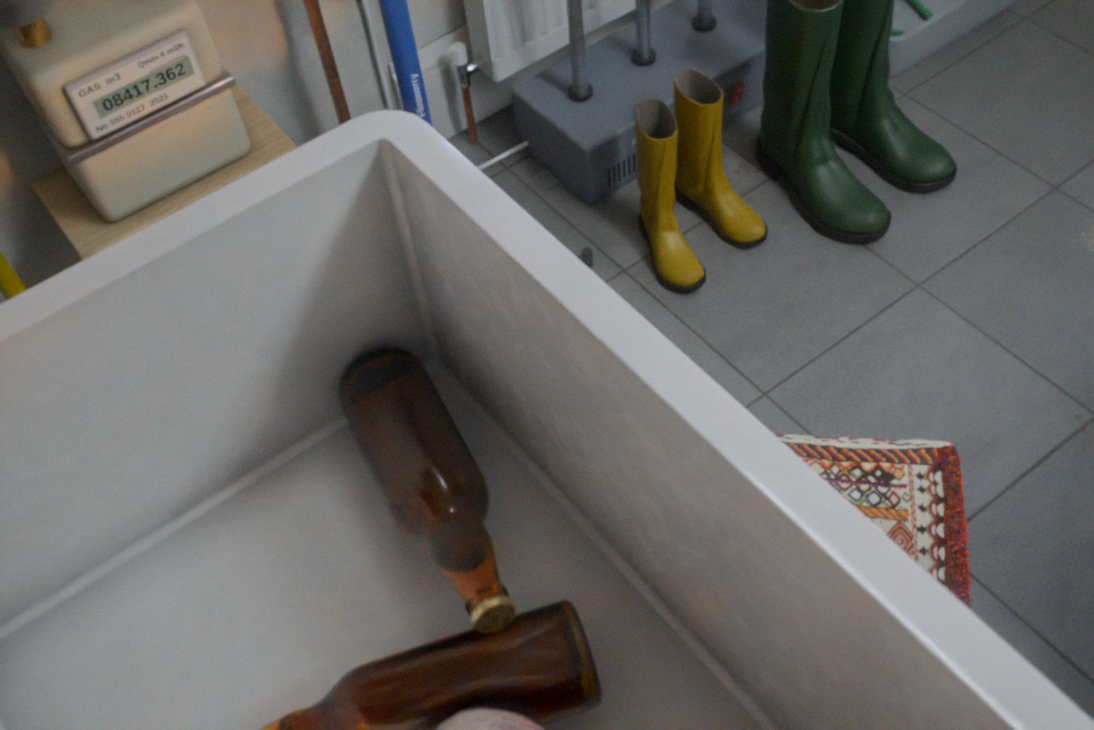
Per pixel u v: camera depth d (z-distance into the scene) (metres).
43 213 1.695
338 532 0.820
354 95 1.916
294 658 0.763
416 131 0.728
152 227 0.694
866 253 1.831
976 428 1.614
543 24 1.951
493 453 0.850
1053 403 1.629
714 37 1.993
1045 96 2.021
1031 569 1.477
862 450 1.594
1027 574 1.473
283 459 0.861
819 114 1.792
